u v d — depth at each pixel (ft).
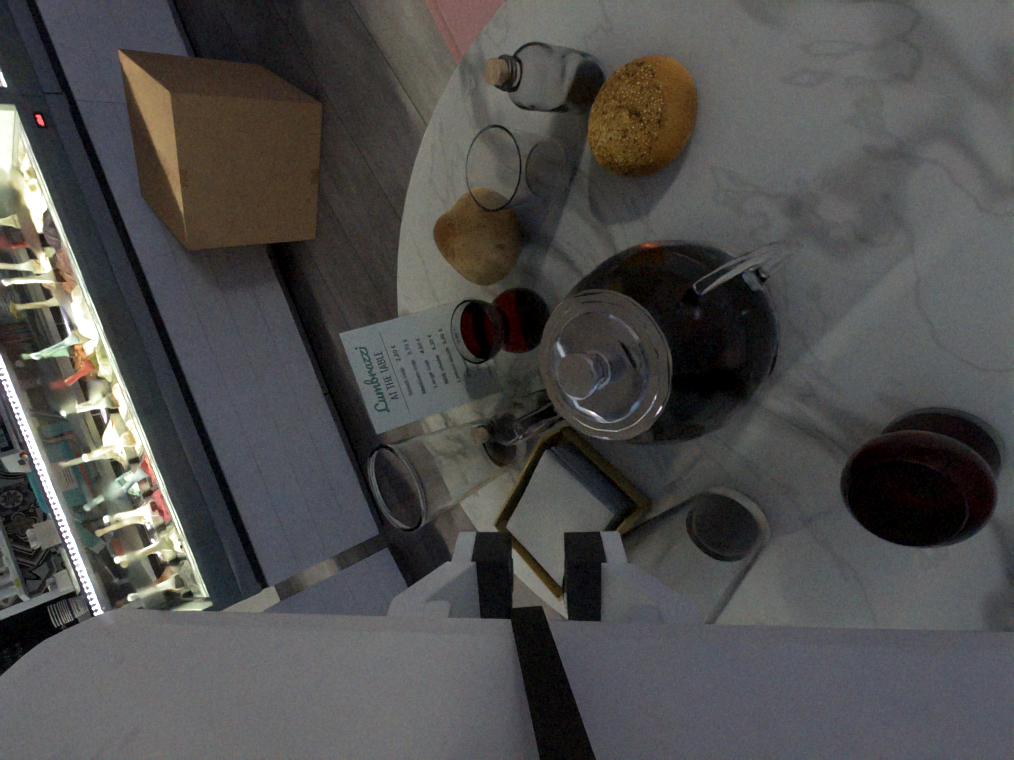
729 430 1.306
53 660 0.327
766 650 0.285
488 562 0.438
